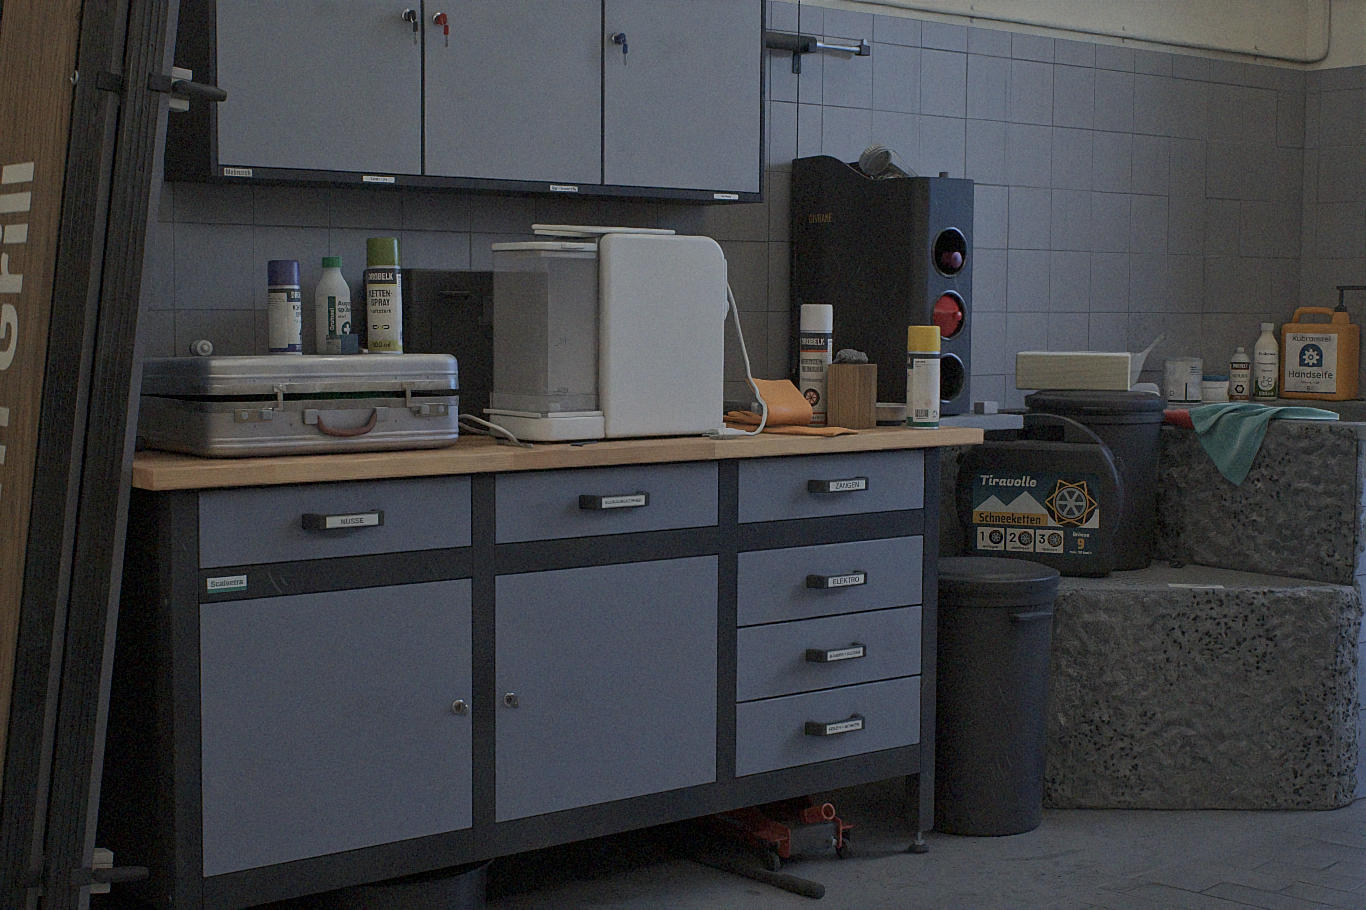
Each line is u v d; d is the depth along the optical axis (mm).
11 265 2896
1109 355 4516
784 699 3619
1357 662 4249
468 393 3551
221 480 2867
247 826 2962
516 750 3257
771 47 4204
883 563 3753
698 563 3471
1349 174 5355
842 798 4306
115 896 3245
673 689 3455
